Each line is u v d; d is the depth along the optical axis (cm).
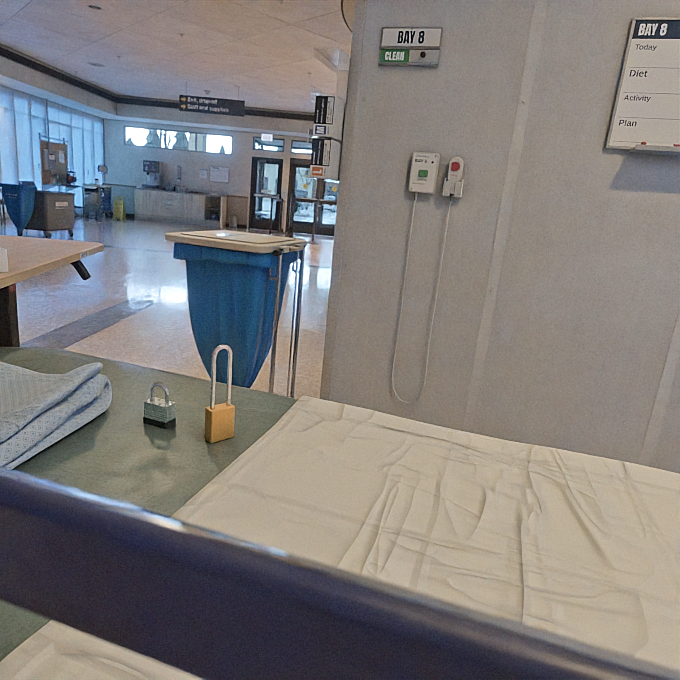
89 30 828.1
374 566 50.3
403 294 186.0
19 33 887.0
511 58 160.6
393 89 173.3
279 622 13.1
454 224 176.7
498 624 13.0
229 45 836.9
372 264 188.5
